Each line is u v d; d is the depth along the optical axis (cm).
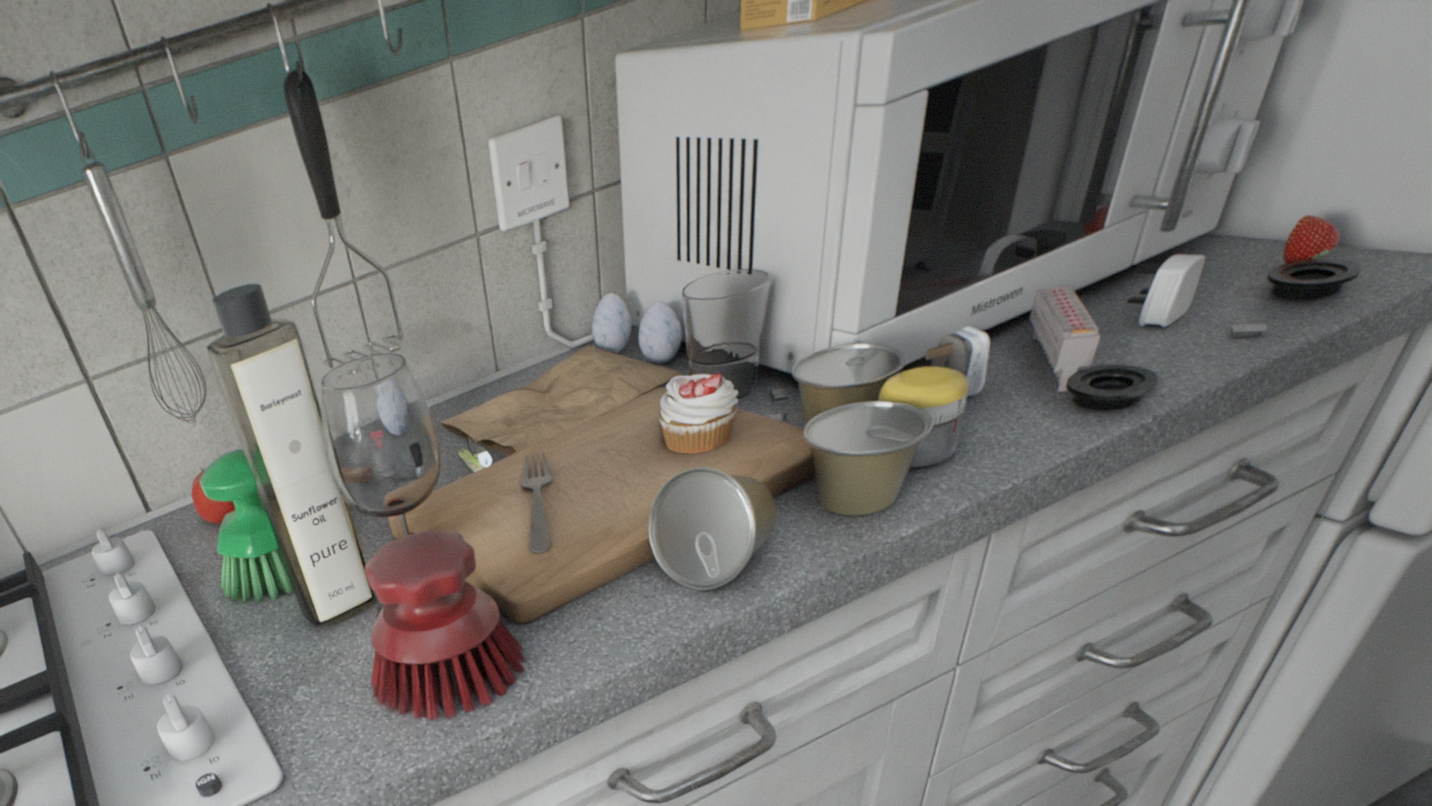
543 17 86.5
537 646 64.6
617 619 64.8
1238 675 106.4
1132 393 68.1
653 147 88.2
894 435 63.5
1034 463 67.1
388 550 59.6
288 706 66.3
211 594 82.3
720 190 82.7
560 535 71.1
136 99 77.6
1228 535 85.5
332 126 84.7
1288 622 99.5
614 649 62.3
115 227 77.3
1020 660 83.3
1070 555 76.8
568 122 92.9
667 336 93.6
